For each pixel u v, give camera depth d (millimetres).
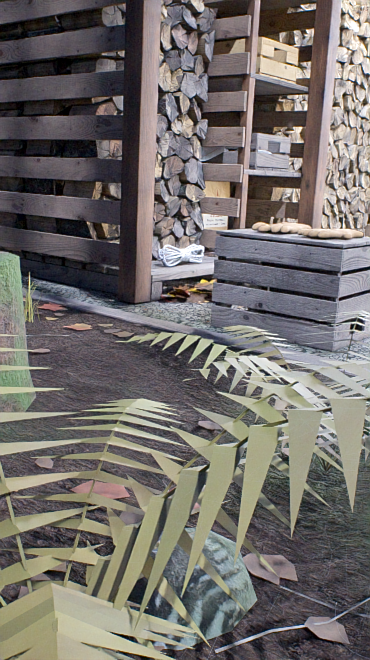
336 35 3095
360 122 4082
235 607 711
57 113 2609
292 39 3370
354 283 1873
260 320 1964
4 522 658
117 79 2304
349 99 3877
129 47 2201
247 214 3521
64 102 2536
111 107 2482
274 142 3221
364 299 1952
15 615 407
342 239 1917
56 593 423
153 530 501
